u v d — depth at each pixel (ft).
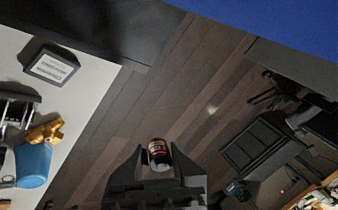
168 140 6.214
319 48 0.331
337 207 7.623
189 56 4.683
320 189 6.682
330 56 0.333
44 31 0.771
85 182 5.948
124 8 0.826
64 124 1.498
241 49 5.136
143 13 0.865
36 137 1.426
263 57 4.836
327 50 0.320
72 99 1.476
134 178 0.652
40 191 1.908
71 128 1.620
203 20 4.278
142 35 0.920
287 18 0.304
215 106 6.081
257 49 5.010
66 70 1.259
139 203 0.555
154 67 4.514
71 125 1.604
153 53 0.993
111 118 4.913
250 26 0.445
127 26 0.873
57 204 6.071
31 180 1.361
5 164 1.592
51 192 5.669
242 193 9.422
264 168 6.750
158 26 0.922
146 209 0.557
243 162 6.869
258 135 6.907
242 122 7.138
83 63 1.352
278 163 6.950
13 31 1.110
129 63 0.977
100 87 1.501
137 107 5.007
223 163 8.442
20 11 0.710
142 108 5.085
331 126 4.421
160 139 0.896
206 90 5.541
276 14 0.314
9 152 1.542
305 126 4.738
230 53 5.081
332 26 0.250
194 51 4.654
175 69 4.754
